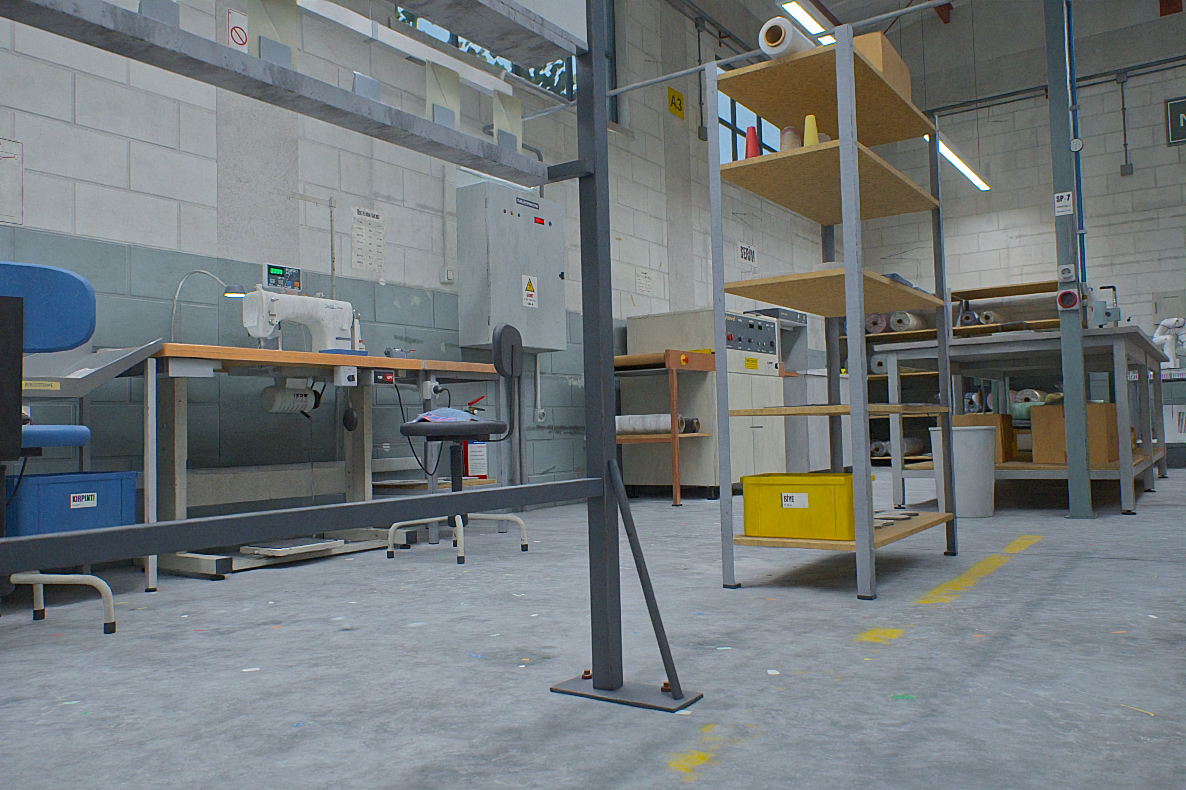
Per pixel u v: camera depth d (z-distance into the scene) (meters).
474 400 4.818
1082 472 4.072
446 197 4.862
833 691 1.544
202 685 1.694
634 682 1.604
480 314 4.804
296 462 3.992
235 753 1.321
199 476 3.304
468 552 3.489
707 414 5.688
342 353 3.413
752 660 1.763
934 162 3.152
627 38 6.476
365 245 4.375
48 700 1.622
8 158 3.092
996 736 1.303
